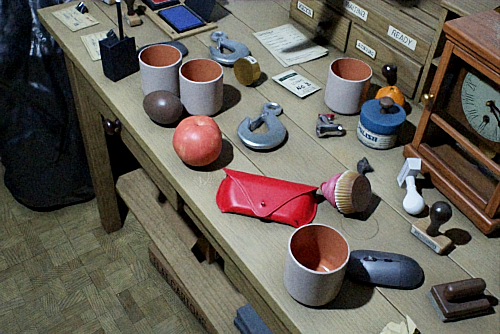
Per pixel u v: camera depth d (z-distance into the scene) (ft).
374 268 2.389
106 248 5.500
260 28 4.026
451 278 2.450
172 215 4.598
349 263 2.432
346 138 3.139
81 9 4.039
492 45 2.299
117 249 5.499
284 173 2.895
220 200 2.697
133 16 3.934
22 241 5.507
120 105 3.250
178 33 3.889
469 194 2.654
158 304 5.059
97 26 3.917
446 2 2.922
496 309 2.342
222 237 2.561
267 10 4.240
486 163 2.503
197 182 2.809
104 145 4.873
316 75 3.605
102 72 3.494
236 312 4.338
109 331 4.831
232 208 2.631
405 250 2.554
